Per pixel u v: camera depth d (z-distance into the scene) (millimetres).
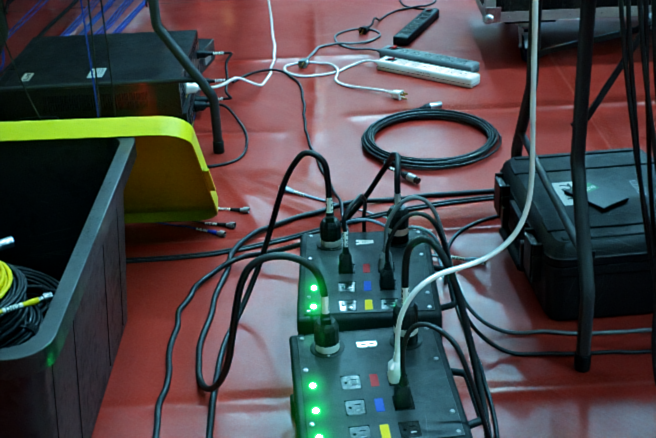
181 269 2196
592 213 1979
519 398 1764
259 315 2026
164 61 2838
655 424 1689
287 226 2344
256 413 1760
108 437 1722
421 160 2568
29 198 1962
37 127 1914
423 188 2481
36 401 1384
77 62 2864
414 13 3714
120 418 1765
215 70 3279
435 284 1815
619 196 2019
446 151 2661
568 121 2796
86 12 3899
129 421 1757
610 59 3205
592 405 1739
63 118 2733
